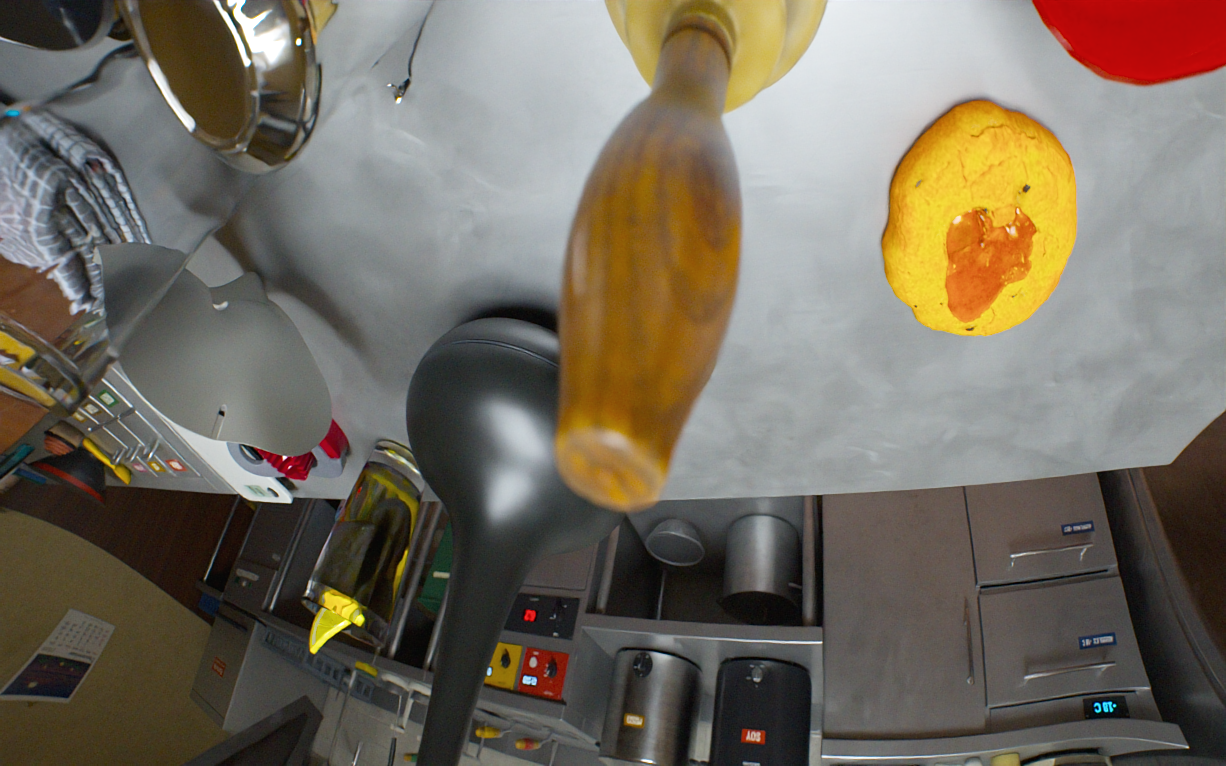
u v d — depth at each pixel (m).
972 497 1.322
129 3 0.080
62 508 1.996
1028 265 0.163
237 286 0.277
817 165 0.185
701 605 2.169
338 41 0.107
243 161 0.114
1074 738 0.863
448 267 0.265
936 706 1.099
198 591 2.768
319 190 0.240
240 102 0.098
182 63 0.091
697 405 0.303
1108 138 0.132
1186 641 0.792
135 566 2.337
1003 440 0.262
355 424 0.416
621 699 1.540
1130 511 0.999
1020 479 0.282
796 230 0.208
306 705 0.158
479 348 0.236
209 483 0.709
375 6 0.118
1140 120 0.124
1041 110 0.137
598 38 0.169
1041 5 0.078
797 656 1.398
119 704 2.158
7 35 0.137
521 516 0.250
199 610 2.756
